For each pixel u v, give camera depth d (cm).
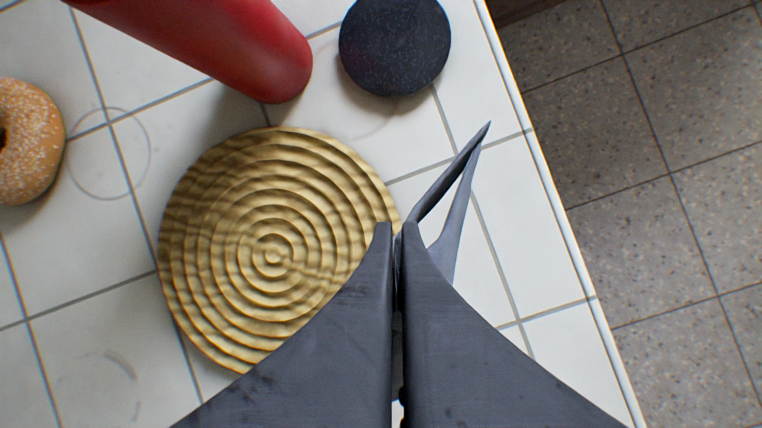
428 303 8.1
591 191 115.7
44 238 35.2
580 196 116.1
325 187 31.2
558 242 30.1
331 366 6.7
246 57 24.5
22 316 35.5
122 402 34.3
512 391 6.3
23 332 35.4
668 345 113.2
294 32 29.0
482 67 30.8
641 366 114.0
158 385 33.9
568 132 116.5
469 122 30.9
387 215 30.6
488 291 30.7
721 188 111.7
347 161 31.1
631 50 114.6
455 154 31.1
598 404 29.8
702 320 112.2
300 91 32.2
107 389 34.5
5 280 35.7
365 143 31.9
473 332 7.4
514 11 101.9
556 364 30.1
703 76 112.3
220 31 21.5
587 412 6.0
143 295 34.1
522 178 30.5
